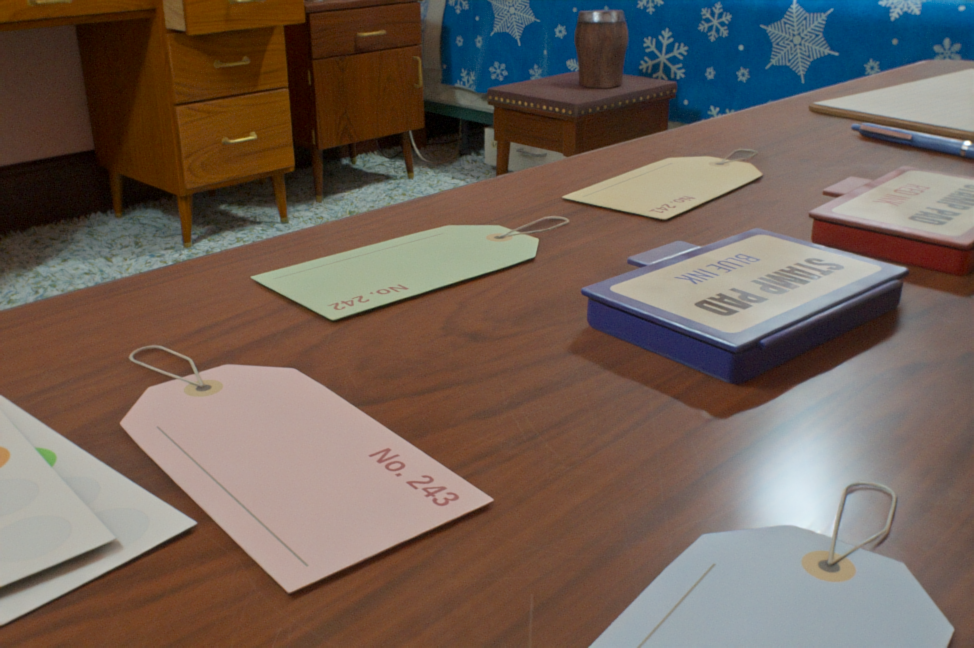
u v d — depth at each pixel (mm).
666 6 2776
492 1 3208
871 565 242
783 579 237
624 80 2643
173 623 227
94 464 288
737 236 424
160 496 274
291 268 431
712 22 2692
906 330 372
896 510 266
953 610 229
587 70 2541
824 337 359
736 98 2697
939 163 589
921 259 429
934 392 327
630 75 2713
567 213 505
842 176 564
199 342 366
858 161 594
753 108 733
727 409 317
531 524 261
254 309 394
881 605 229
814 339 355
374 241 468
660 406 319
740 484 278
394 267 431
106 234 2881
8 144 2809
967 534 256
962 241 416
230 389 328
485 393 328
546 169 582
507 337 368
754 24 2608
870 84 816
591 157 607
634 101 2525
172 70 2537
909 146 626
